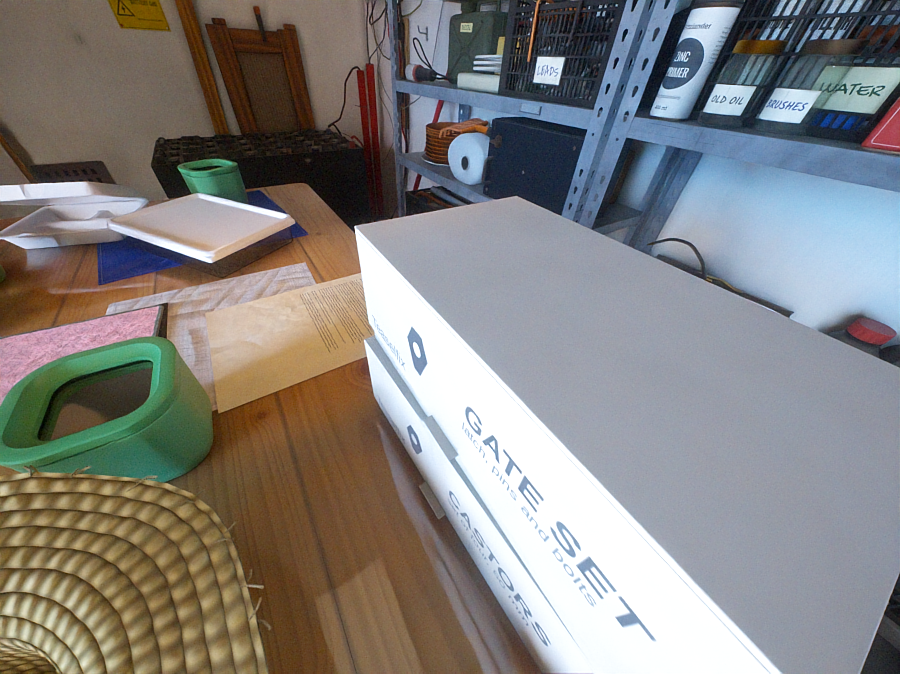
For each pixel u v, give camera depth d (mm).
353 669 204
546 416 104
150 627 152
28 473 197
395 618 224
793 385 118
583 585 113
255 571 241
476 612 228
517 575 171
